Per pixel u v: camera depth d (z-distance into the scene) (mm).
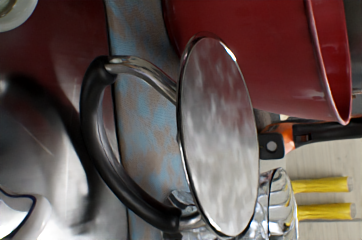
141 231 426
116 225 396
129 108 428
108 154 369
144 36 467
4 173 294
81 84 371
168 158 488
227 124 339
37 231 177
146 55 467
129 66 317
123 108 419
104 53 404
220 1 425
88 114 344
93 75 324
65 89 353
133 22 451
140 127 443
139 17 462
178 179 503
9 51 307
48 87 337
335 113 444
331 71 606
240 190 344
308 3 378
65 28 360
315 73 410
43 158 326
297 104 456
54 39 348
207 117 309
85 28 383
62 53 354
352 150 2820
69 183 347
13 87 307
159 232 455
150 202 384
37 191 318
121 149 410
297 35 396
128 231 411
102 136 362
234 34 428
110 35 412
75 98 363
